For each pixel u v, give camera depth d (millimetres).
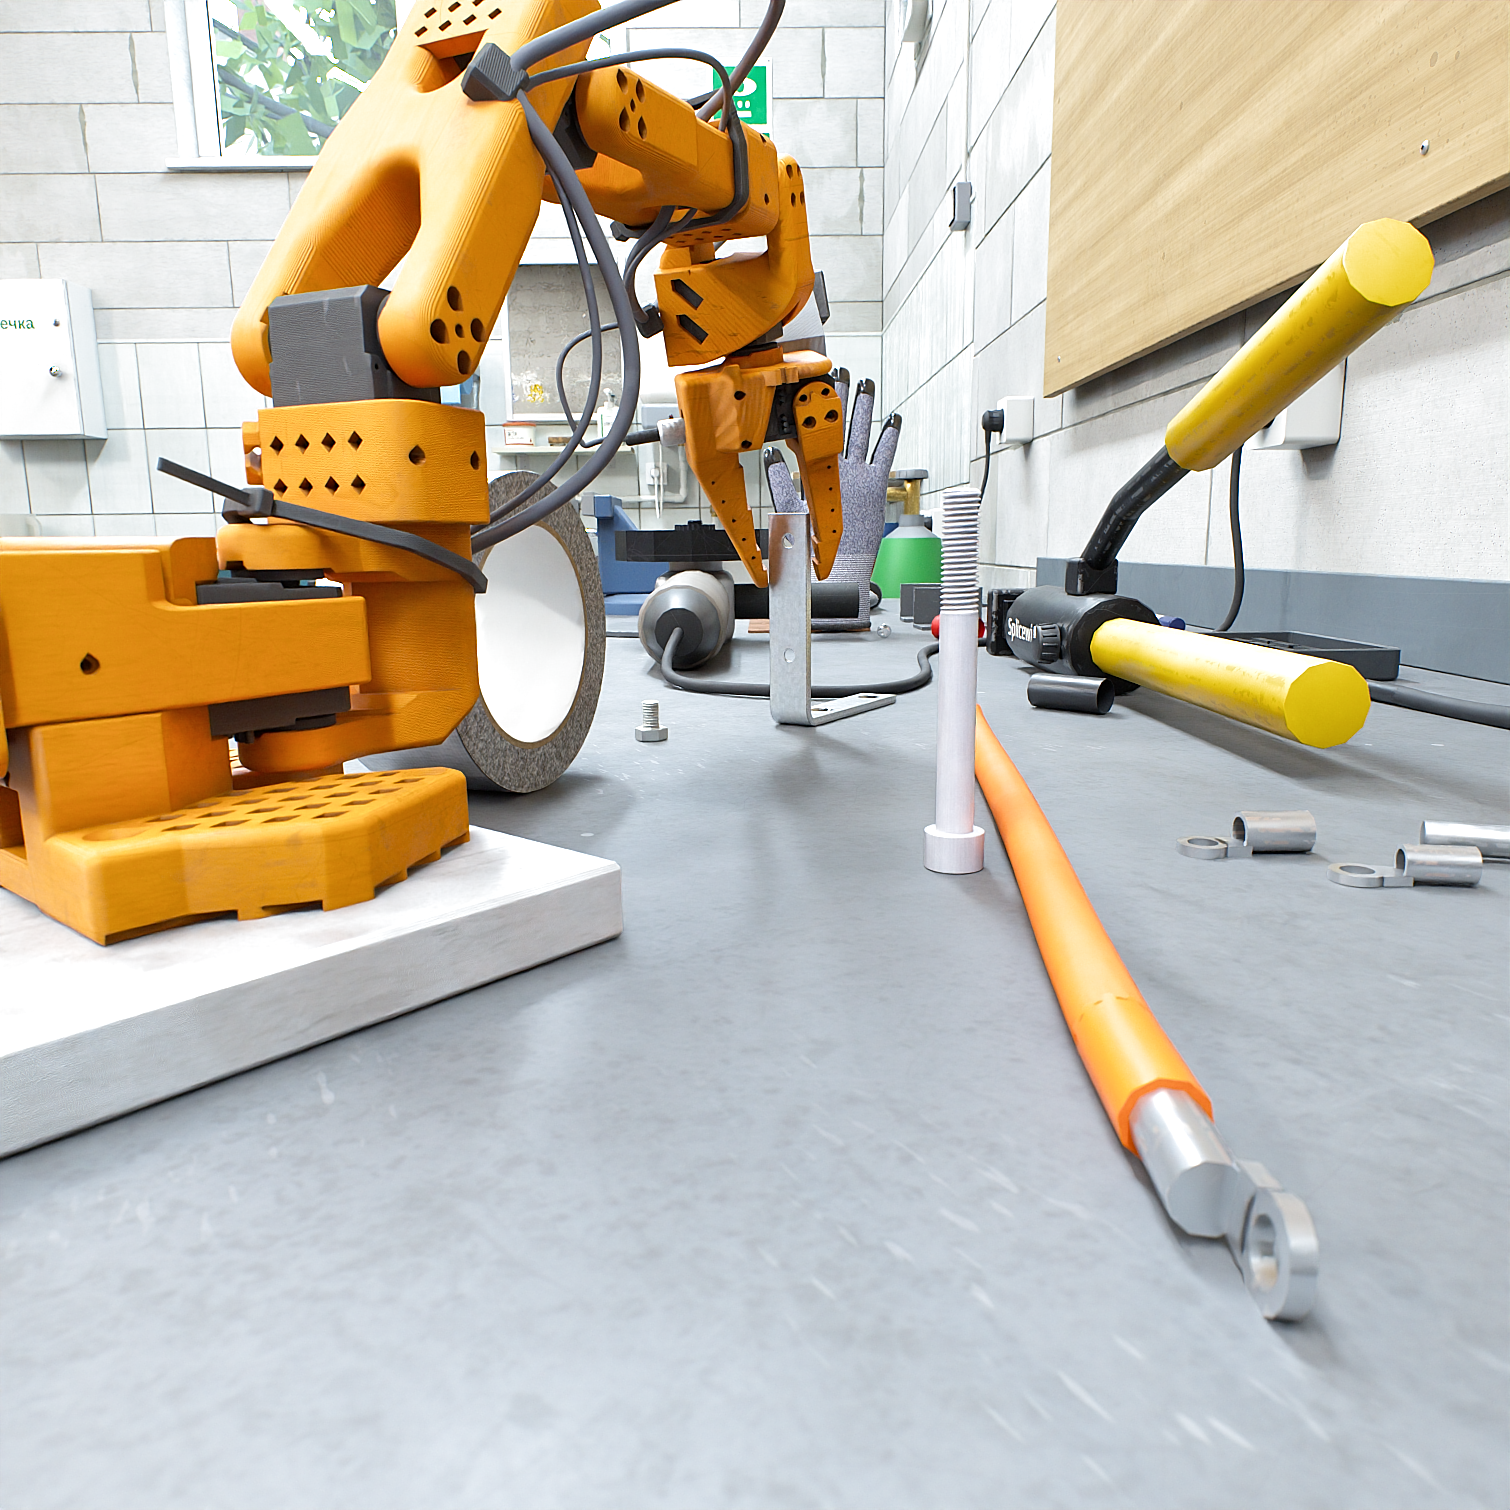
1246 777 418
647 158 344
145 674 221
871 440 3722
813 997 221
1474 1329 127
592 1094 183
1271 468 984
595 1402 118
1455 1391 118
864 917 268
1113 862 311
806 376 474
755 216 423
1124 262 1241
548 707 431
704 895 286
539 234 3592
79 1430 115
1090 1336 126
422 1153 166
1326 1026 206
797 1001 219
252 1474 109
